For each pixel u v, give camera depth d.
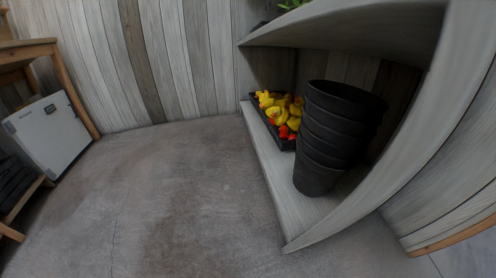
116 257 0.216
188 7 0.505
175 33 0.578
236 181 0.497
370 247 0.237
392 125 0.278
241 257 0.279
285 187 0.338
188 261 0.260
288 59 0.745
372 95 0.186
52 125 0.357
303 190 0.302
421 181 0.184
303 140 0.236
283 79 0.826
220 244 0.308
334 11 0.068
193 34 0.608
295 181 0.323
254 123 0.620
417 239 0.156
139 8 0.425
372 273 0.176
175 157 0.607
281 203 0.301
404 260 0.161
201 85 0.809
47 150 0.316
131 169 0.528
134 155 0.612
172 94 0.799
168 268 0.234
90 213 0.303
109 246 0.235
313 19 0.097
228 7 0.549
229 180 0.501
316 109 0.189
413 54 0.088
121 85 0.658
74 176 0.433
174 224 0.346
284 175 0.372
